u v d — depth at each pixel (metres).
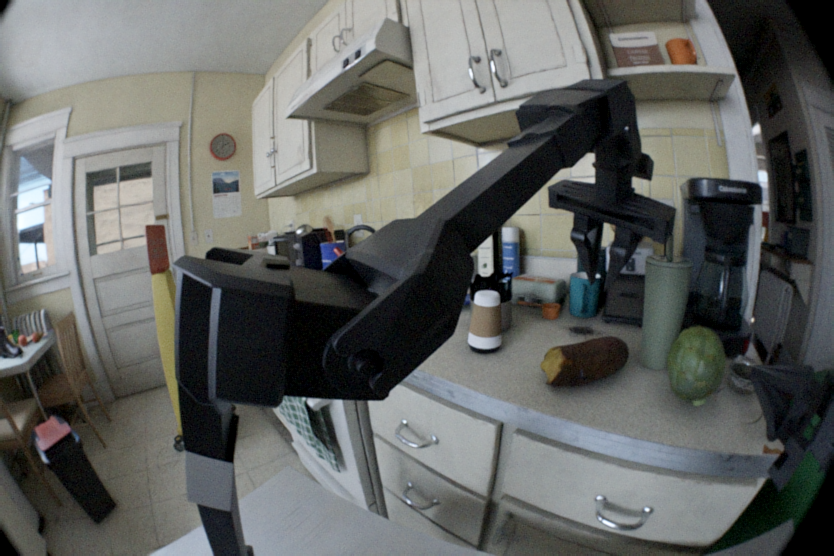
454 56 0.618
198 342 0.092
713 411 0.202
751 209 0.236
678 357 0.252
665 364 0.331
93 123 1.261
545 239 0.867
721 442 0.151
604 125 0.190
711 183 0.289
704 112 0.401
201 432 0.098
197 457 0.097
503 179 0.138
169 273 1.276
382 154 1.333
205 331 0.093
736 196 0.252
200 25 1.258
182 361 0.090
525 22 0.462
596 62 0.404
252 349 0.078
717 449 0.147
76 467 0.506
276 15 1.454
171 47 1.347
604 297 0.663
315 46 1.055
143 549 0.492
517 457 0.384
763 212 1.860
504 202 0.140
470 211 0.133
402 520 0.704
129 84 1.413
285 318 0.081
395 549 0.297
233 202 2.323
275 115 1.442
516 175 0.141
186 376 0.091
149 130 1.658
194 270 0.077
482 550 0.500
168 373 1.231
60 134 1.020
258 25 1.512
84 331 1.386
